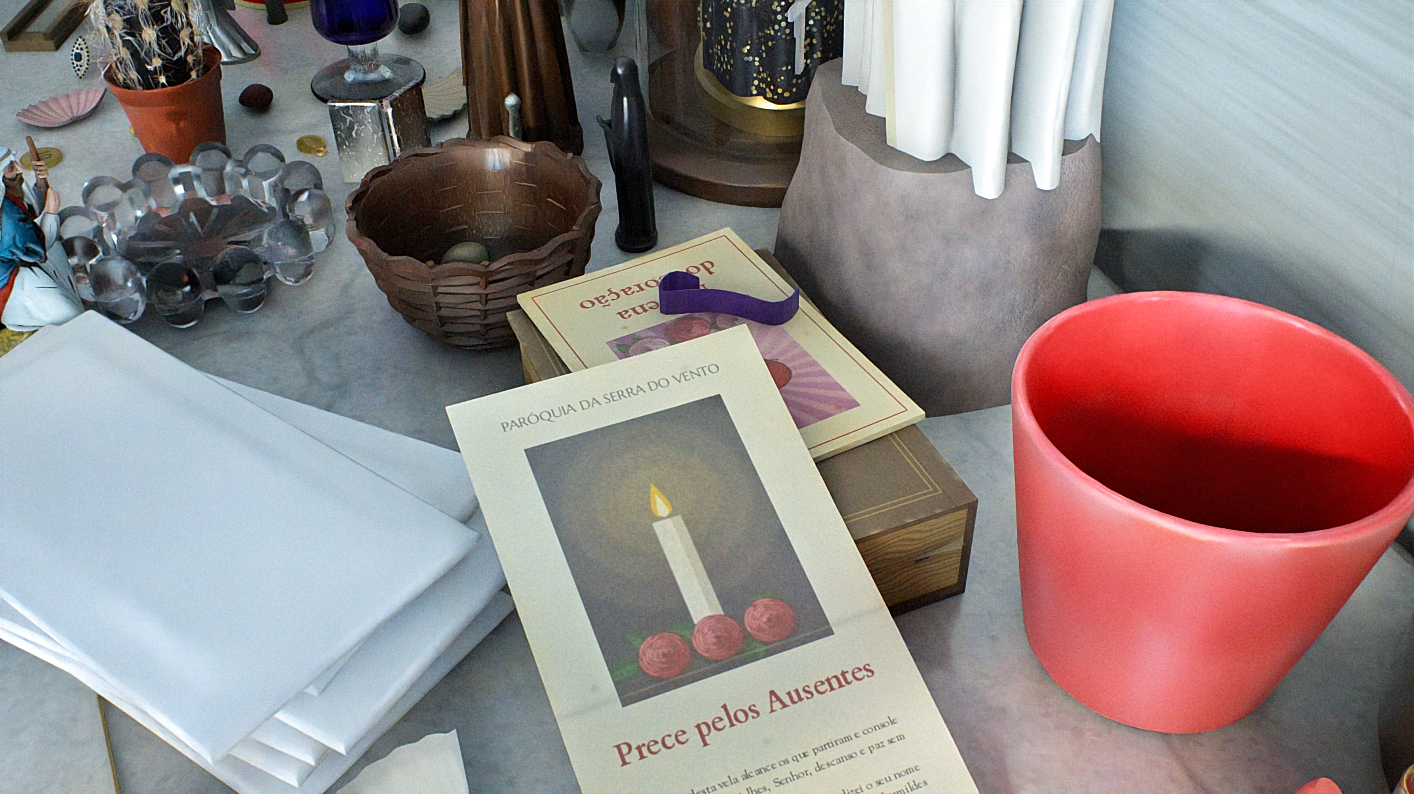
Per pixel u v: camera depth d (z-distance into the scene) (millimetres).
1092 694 398
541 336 487
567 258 520
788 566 396
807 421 443
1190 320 409
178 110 642
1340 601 357
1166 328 411
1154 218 572
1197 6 515
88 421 447
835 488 423
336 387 535
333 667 381
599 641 377
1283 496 414
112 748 405
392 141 644
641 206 593
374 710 378
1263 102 494
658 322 487
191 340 561
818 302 526
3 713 416
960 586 443
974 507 420
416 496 422
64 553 401
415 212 569
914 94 461
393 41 778
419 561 399
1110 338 410
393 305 540
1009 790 387
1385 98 441
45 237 505
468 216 582
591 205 531
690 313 491
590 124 696
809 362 467
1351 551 332
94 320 496
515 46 622
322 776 390
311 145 683
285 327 566
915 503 417
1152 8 540
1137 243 588
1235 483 427
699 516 402
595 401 421
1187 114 536
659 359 432
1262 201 508
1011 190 473
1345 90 456
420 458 445
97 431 443
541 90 638
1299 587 339
